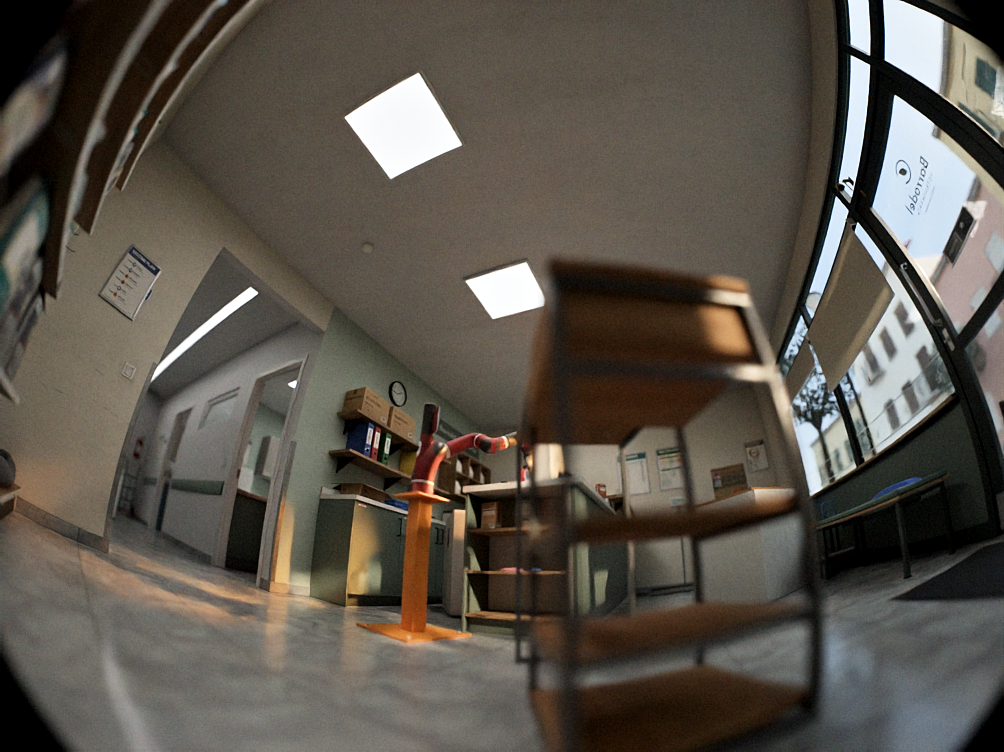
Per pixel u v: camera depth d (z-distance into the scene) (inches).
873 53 23.71
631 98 65.84
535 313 138.09
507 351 160.65
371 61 56.63
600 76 61.78
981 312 23.75
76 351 39.29
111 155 19.85
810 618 16.18
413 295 128.85
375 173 84.48
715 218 94.21
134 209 52.49
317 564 95.84
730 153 74.19
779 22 38.02
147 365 59.23
